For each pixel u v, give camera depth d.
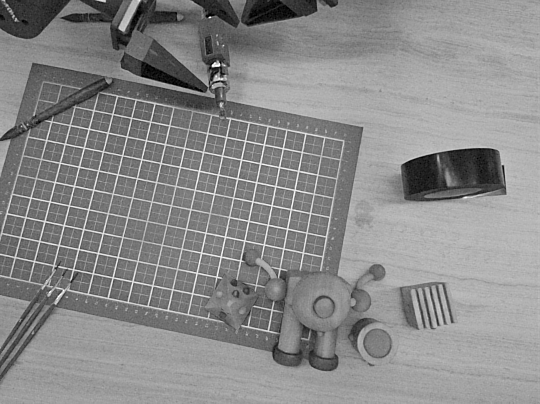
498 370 0.571
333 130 0.610
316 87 0.621
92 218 0.593
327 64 0.625
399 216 0.597
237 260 0.586
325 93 0.619
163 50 0.468
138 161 0.603
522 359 0.573
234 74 0.623
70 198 0.596
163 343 0.574
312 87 0.621
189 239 0.590
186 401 0.565
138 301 0.579
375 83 0.622
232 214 0.594
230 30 0.631
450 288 0.528
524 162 0.607
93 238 0.589
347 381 0.569
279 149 0.606
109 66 0.624
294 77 0.622
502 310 0.581
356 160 0.604
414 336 0.576
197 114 0.612
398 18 0.634
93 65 0.624
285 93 0.619
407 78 0.623
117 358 0.572
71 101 0.602
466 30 0.632
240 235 0.590
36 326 0.568
